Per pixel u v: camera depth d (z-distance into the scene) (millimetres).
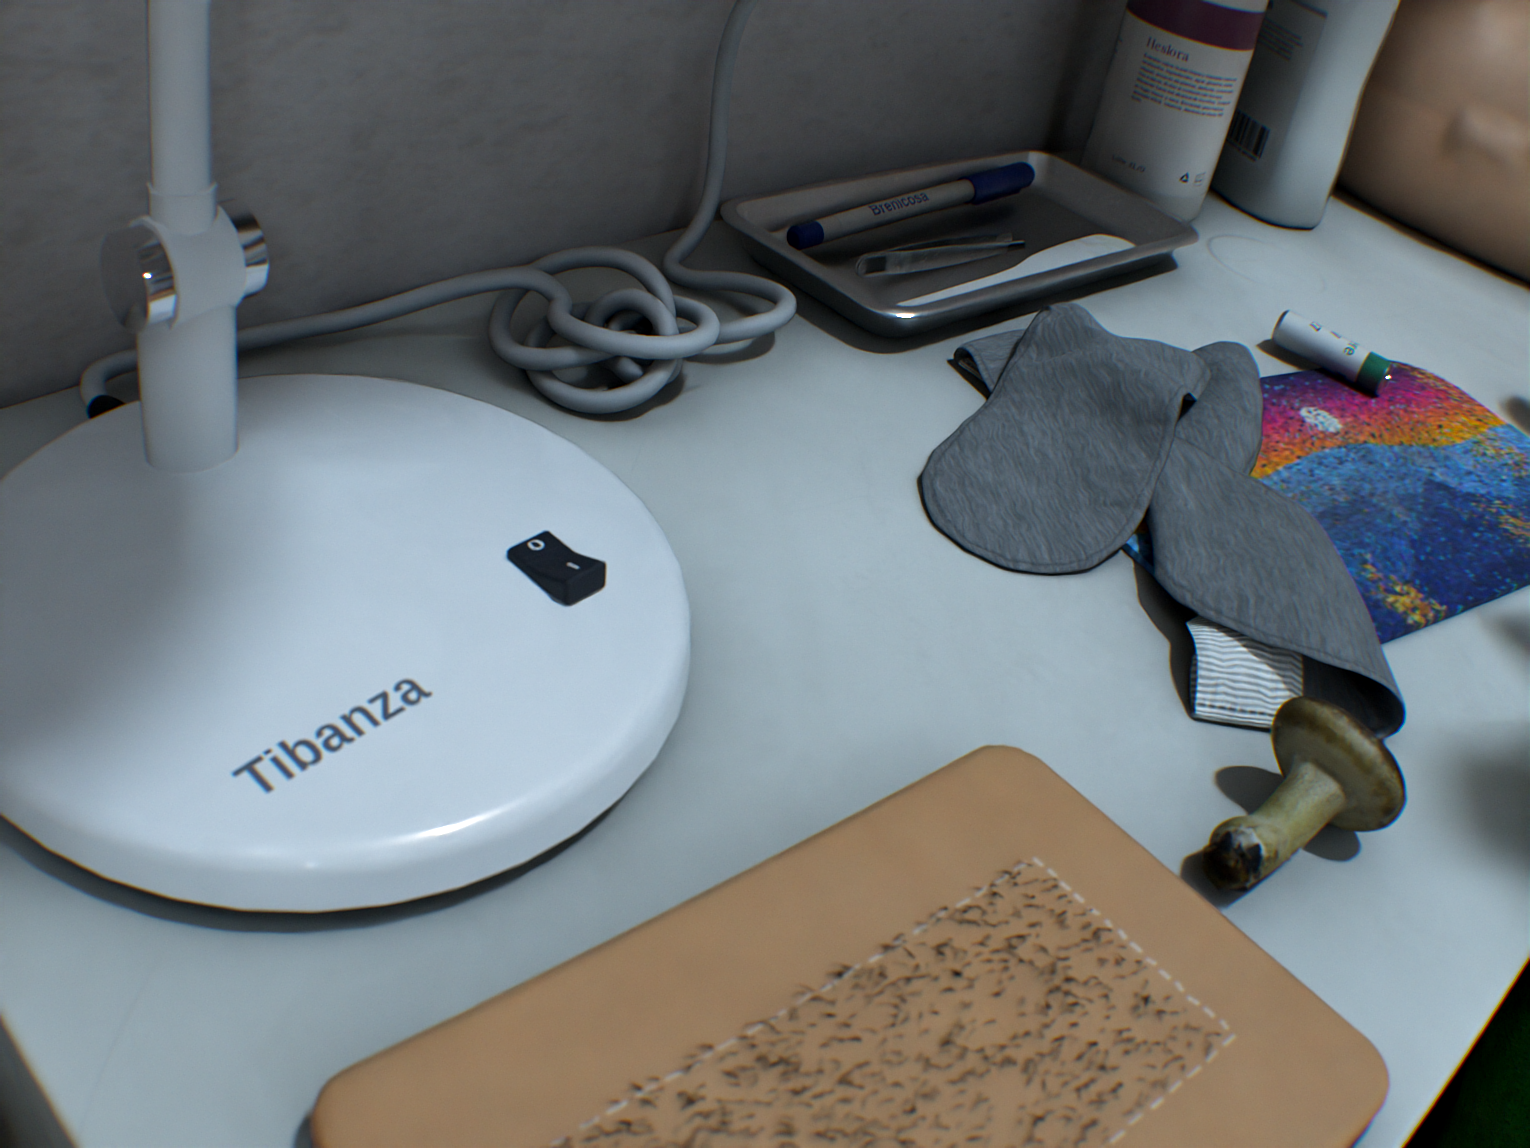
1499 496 496
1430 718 385
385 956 265
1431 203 713
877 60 593
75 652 278
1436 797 357
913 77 616
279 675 283
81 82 357
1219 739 361
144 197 392
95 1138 220
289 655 287
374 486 335
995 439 450
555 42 470
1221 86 612
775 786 320
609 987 253
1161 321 561
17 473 324
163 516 313
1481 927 321
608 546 342
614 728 296
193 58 275
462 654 299
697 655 351
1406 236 726
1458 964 310
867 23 575
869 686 353
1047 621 388
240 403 361
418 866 264
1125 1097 252
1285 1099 256
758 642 359
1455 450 519
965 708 353
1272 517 421
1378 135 715
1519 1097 346
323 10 400
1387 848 338
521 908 280
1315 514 457
